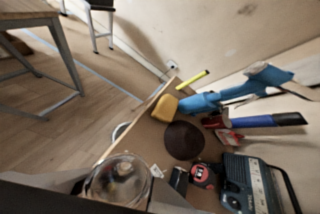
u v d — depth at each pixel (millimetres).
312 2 585
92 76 982
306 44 704
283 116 348
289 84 181
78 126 758
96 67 1045
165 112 277
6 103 612
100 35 977
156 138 275
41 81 749
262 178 278
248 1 663
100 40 1226
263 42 805
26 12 224
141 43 1200
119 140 222
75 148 698
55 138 665
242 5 686
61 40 335
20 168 544
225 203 284
